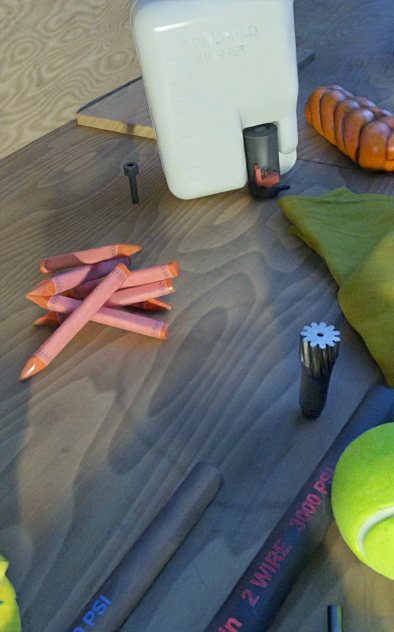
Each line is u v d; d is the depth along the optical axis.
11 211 0.535
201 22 0.424
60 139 0.661
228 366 0.362
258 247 0.465
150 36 0.426
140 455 0.313
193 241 0.477
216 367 0.362
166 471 0.304
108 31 0.711
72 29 0.659
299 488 0.292
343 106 0.571
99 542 0.275
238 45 0.438
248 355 0.369
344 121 0.560
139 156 0.613
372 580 0.254
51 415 0.339
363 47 0.872
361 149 0.531
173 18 0.420
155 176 0.574
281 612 0.246
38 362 0.360
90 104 0.722
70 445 0.321
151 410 0.338
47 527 0.283
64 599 0.255
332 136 0.595
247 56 0.444
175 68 0.442
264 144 0.491
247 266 0.445
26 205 0.542
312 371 0.300
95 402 0.345
